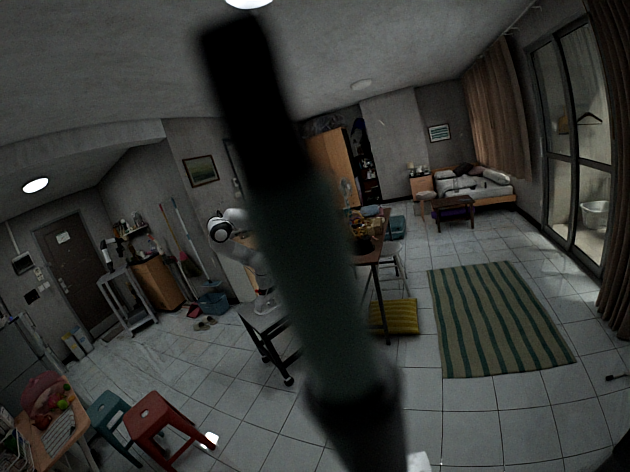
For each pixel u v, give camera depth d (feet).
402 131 14.422
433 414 3.338
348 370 0.272
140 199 9.031
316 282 0.225
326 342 0.253
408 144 14.657
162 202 8.437
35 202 6.801
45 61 1.739
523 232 7.428
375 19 4.486
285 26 4.122
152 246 9.829
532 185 7.188
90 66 2.615
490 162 10.341
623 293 2.428
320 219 0.211
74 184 8.143
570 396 2.336
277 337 6.677
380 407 0.295
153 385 5.792
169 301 9.960
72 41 1.805
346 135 16.378
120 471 3.110
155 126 6.547
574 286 4.233
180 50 3.661
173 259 9.746
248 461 3.377
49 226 8.011
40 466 1.182
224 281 9.034
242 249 4.372
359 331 0.265
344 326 0.250
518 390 2.996
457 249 8.059
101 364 7.338
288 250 0.213
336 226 0.225
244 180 0.206
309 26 4.358
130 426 2.912
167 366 6.544
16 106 2.009
